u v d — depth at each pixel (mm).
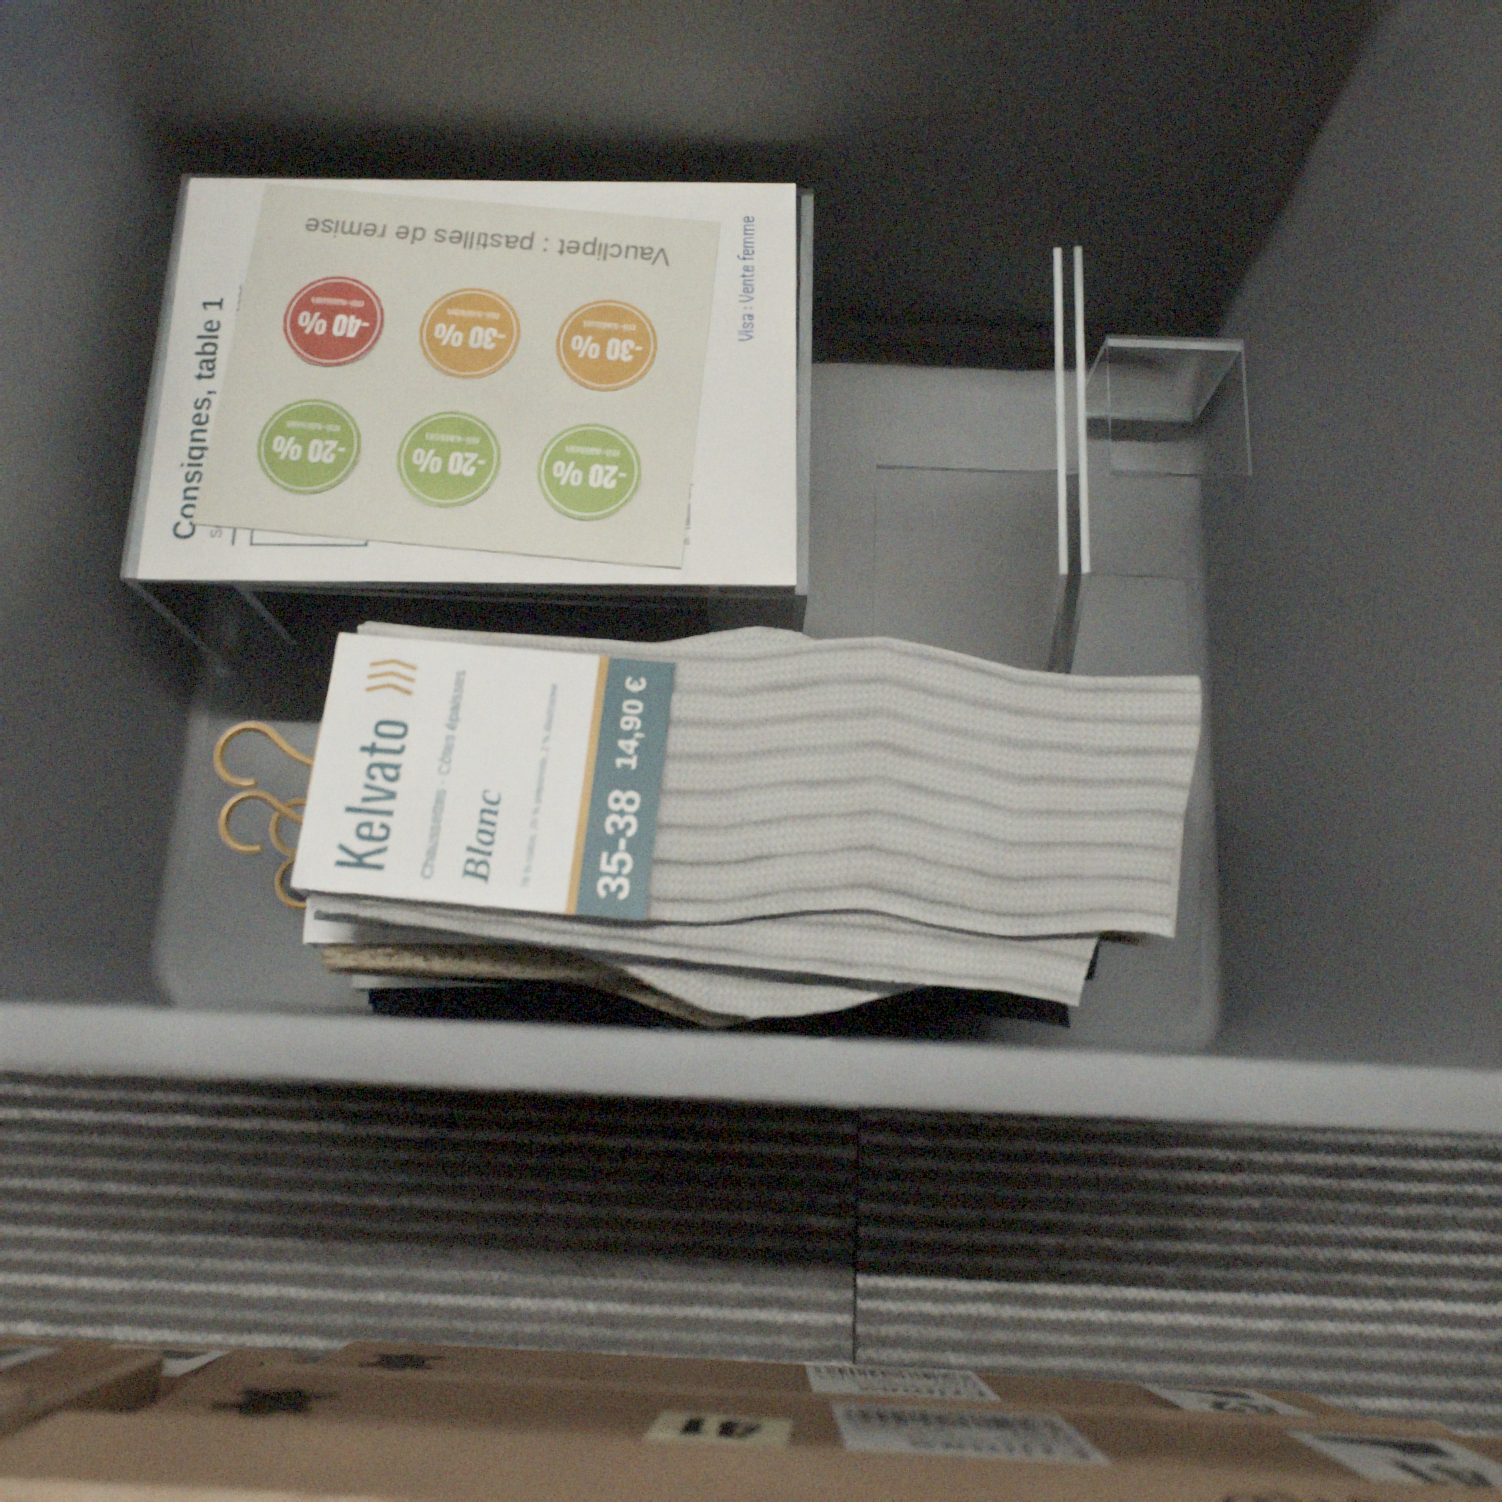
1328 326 445
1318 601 441
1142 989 502
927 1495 248
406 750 405
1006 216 506
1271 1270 482
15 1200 488
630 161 487
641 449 447
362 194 472
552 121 471
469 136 479
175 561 438
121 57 447
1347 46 422
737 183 475
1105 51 432
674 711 410
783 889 399
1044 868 402
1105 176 484
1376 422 410
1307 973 434
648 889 392
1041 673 421
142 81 458
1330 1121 263
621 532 439
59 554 434
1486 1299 479
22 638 416
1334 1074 266
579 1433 299
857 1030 461
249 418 450
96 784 461
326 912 405
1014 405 565
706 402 452
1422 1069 267
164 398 453
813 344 572
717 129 471
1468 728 352
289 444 446
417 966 425
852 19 424
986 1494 250
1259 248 499
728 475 446
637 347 455
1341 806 418
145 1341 475
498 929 398
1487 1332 476
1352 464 423
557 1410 321
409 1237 484
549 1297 479
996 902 400
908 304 558
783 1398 386
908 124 465
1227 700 511
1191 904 510
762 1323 477
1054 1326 477
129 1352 347
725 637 433
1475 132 365
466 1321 477
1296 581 458
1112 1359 474
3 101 398
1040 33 426
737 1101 497
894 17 423
